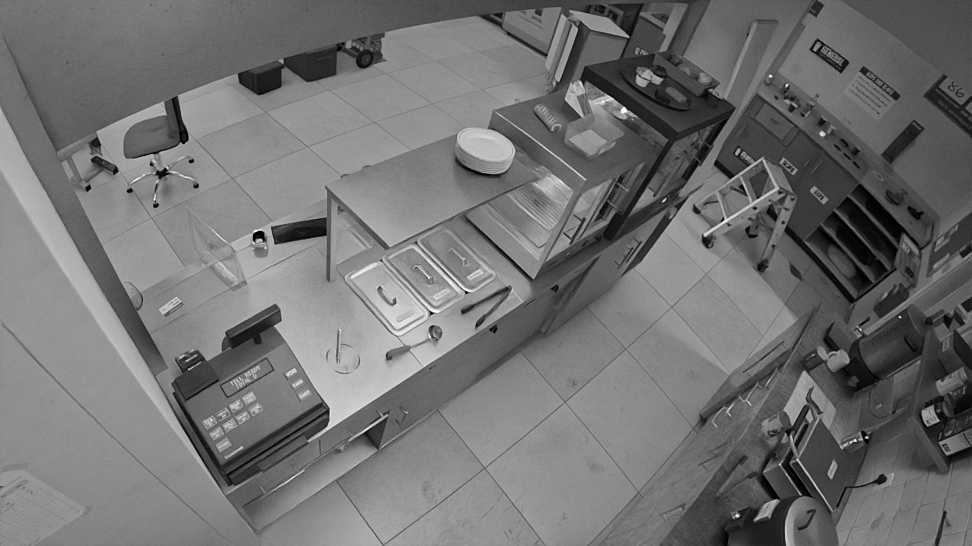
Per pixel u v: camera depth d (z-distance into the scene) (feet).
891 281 8.021
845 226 9.773
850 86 7.678
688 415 8.301
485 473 7.820
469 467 7.861
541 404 8.345
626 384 8.551
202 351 5.276
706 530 4.430
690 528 4.445
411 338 5.370
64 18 1.949
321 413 4.612
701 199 11.178
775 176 8.266
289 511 7.543
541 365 8.673
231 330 4.145
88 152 11.321
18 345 1.719
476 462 7.897
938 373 3.462
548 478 7.783
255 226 9.977
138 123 9.455
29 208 1.387
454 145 4.685
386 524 7.475
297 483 7.254
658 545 4.386
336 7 2.932
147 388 2.721
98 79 2.453
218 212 10.169
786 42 4.332
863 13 3.152
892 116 7.094
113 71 2.470
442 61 13.418
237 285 5.874
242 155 11.031
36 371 1.893
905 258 6.826
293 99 12.151
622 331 9.061
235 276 5.933
